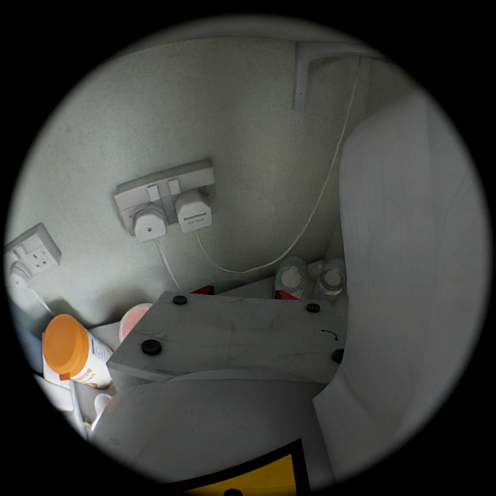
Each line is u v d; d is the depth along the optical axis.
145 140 0.254
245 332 0.072
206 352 0.060
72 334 0.295
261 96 0.263
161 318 0.075
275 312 0.088
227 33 0.148
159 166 0.293
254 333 0.072
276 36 0.167
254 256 0.532
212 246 0.458
